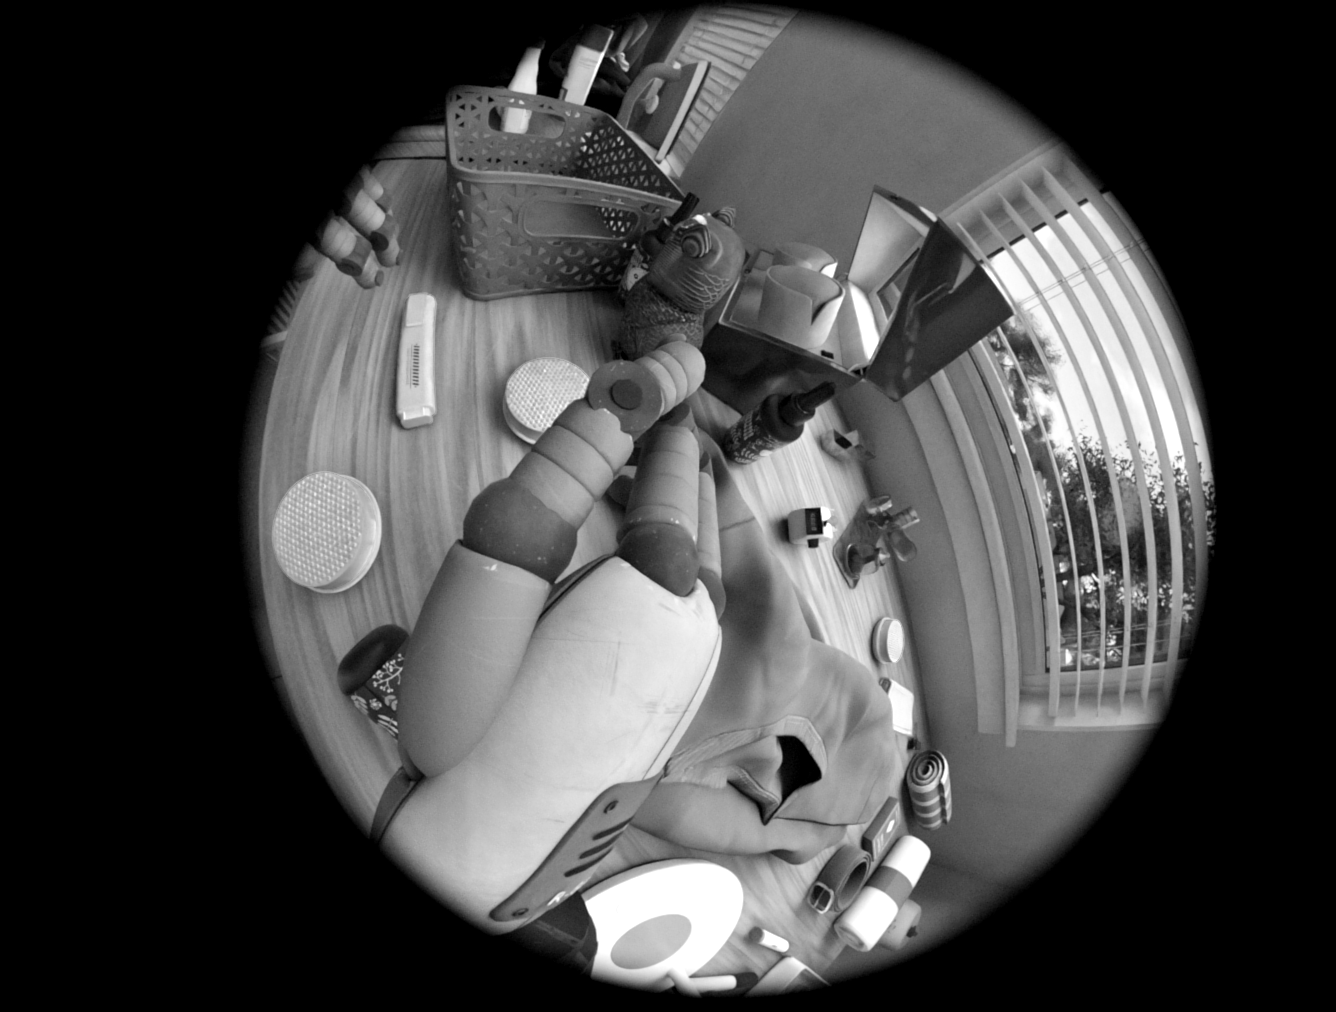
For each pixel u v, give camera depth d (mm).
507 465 166
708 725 146
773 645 175
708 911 115
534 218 207
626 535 54
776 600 181
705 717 148
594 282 233
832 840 180
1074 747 214
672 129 371
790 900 164
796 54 255
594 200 143
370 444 109
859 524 404
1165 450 137
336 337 91
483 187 89
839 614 328
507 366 178
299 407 74
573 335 218
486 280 155
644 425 57
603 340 235
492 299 175
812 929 156
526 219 201
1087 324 195
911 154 255
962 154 201
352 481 91
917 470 435
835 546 352
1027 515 357
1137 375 159
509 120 200
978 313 145
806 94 306
